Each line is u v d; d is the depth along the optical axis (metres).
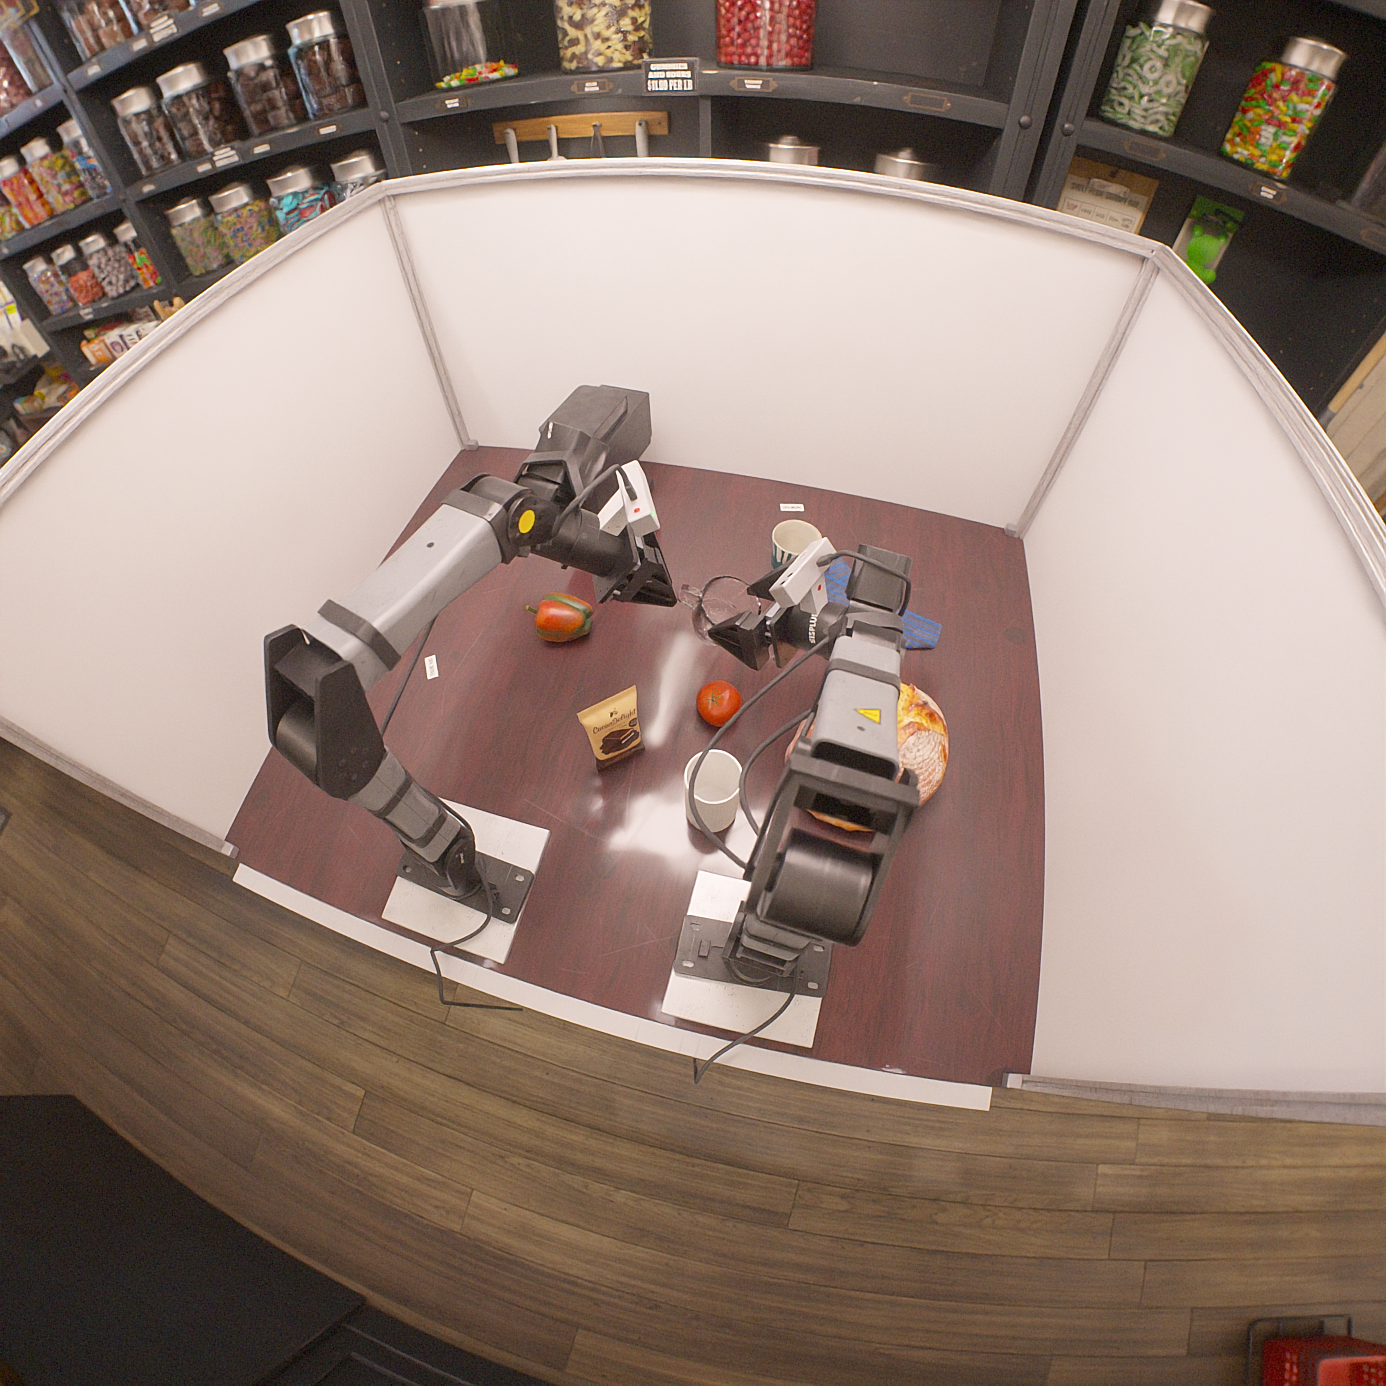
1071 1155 1.123
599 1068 1.342
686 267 0.818
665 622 0.979
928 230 0.666
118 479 0.534
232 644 0.774
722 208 0.722
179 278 1.209
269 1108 1.266
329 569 0.952
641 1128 1.262
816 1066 0.640
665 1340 0.985
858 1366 0.919
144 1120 1.212
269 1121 1.247
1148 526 0.612
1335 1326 0.735
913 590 0.994
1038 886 0.726
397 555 0.461
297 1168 1.187
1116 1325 0.874
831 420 0.994
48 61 0.670
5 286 1.230
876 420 0.965
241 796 0.839
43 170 0.913
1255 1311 0.810
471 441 1.244
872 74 0.731
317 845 0.806
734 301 0.849
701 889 0.748
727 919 0.726
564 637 0.937
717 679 0.920
